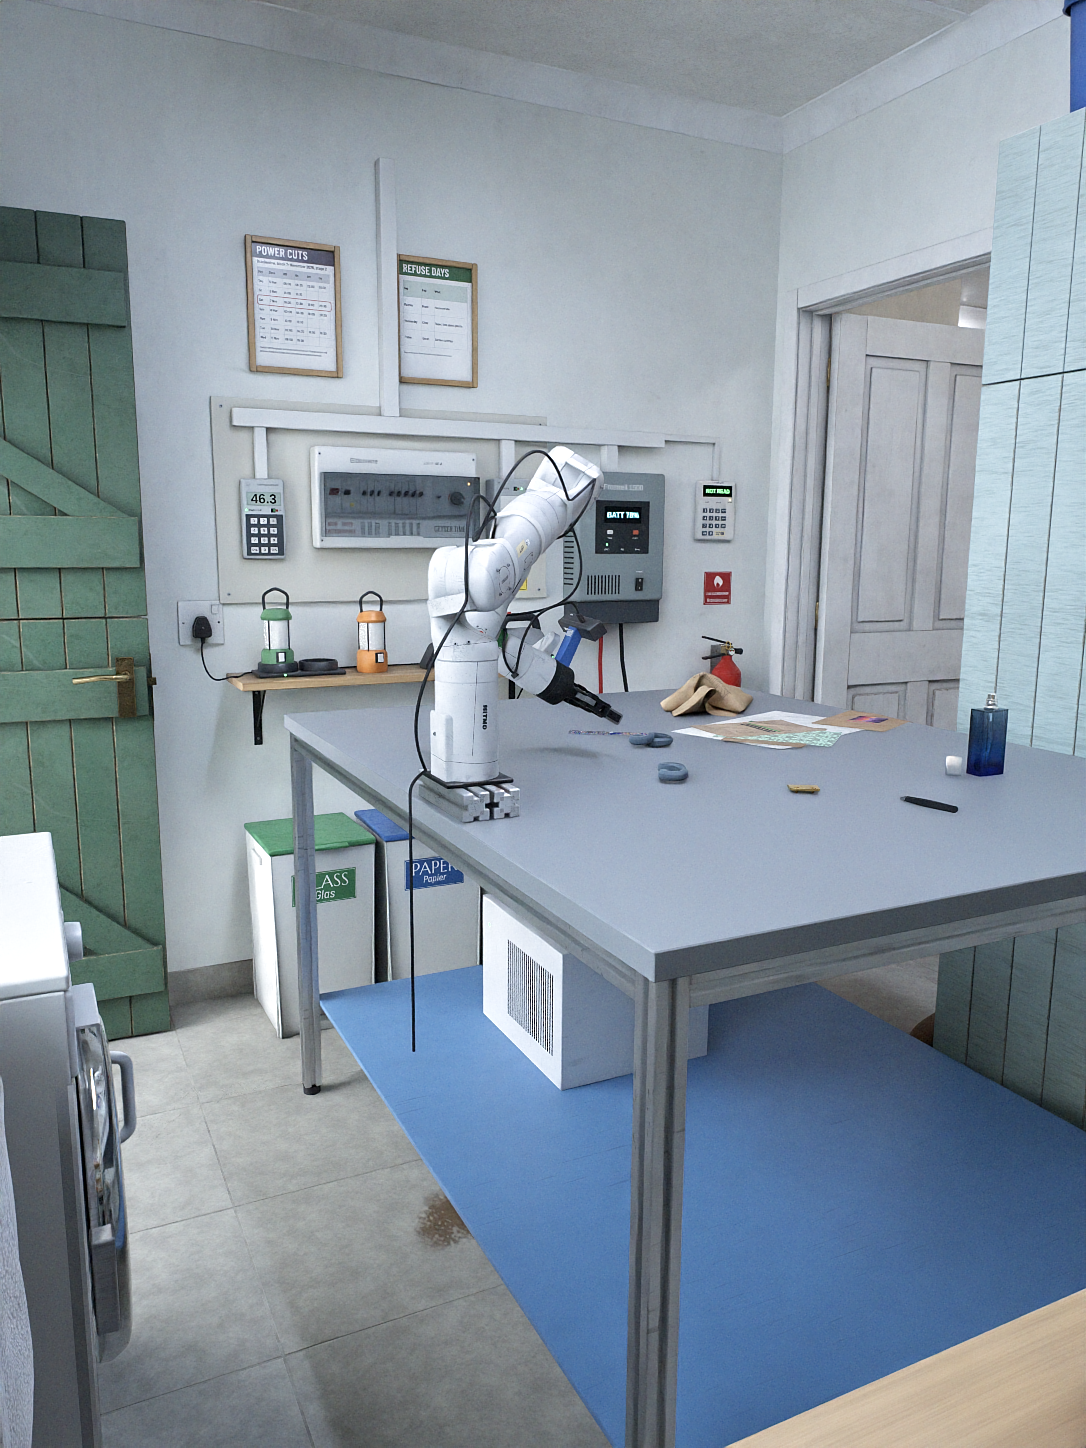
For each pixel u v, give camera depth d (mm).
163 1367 1685
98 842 2677
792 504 3517
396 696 3148
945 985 2453
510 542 1528
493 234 3059
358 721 2296
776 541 3581
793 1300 1511
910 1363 1396
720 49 2872
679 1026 1054
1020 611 2199
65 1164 1128
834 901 1161
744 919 1103
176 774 2905
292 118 2775
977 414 3730
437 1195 2132
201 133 2687
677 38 2811
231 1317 1794
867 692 3737
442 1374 1674
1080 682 2087
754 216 3427
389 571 3062
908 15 2681
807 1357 1406
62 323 2464
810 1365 1392
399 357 2979
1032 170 2102
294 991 2792
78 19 2534
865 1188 1775
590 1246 1624
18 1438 694
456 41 2836
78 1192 1138
